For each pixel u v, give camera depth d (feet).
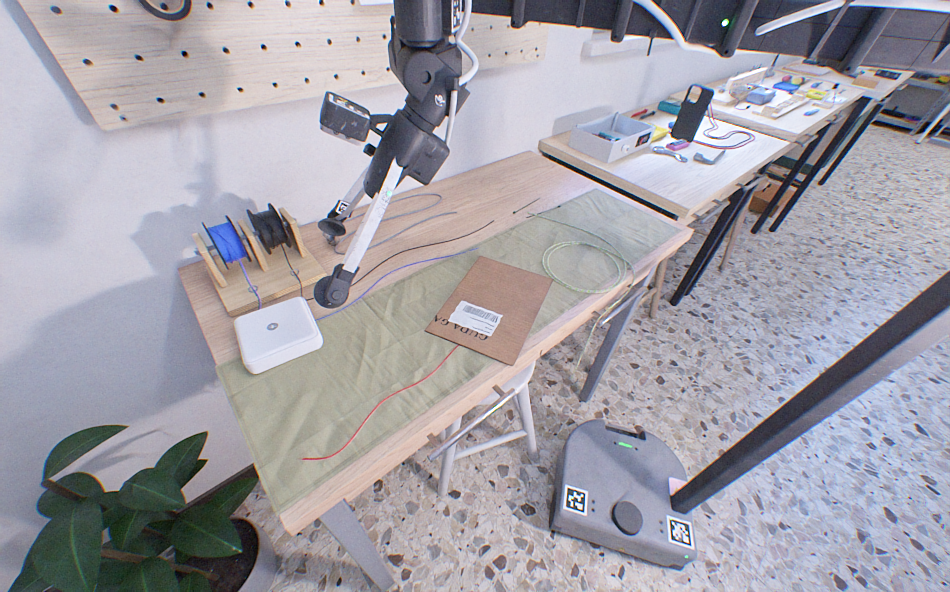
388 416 1.532
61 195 1.654
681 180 3.141
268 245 1.955
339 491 1.334
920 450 4.194
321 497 1.304
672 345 5.121
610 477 3.292
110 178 1.730
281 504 1.278
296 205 2.387
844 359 1.779
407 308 1.980
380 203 1.322
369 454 1.420
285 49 1.827
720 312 5.648
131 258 1.958
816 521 3.601
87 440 1.731
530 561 3.244
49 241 1.712
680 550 2.926
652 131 3.544
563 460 3.411
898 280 6.473
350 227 2.496
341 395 1.589
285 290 1.985
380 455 1.419
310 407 1.542
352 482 1.362
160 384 2.452
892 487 3.877
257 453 1.397
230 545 2.176
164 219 1.959
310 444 1.432
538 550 3.306
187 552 2.082
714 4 1.103
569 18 1.222
